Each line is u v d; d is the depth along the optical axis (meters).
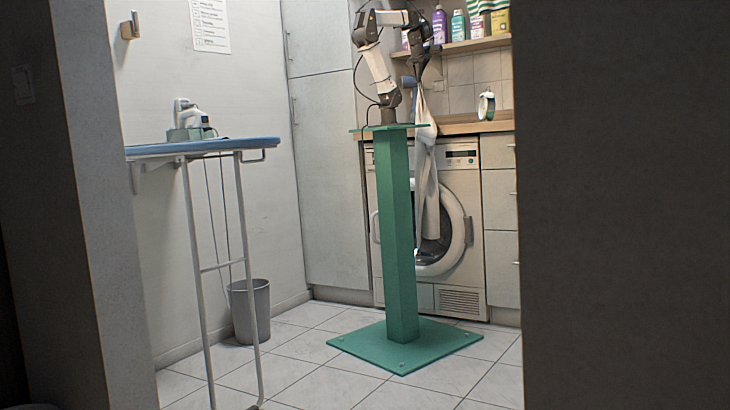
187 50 2.243
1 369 1.368
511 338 2.199
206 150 1.450
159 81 2.134
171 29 2.176
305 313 2.711
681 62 0.493
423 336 2.255
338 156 2.643
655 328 0.541
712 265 0.505
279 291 2.736
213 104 2.362
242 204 1.673
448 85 2.873
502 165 2.184
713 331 0.513
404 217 2.145
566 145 0.562
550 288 0.595
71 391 1.292
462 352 2.098
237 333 2.343
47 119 1.152
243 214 1.677
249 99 2.541
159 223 2.144
